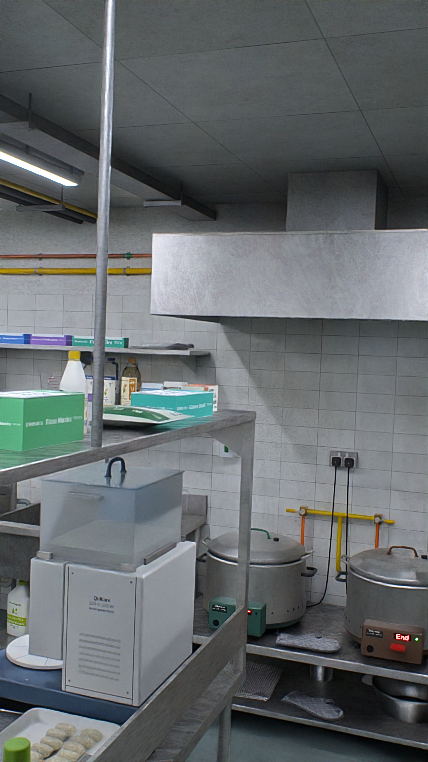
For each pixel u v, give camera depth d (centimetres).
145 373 439.9
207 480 428.6
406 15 179.7
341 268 309.2
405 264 300.5
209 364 426.2
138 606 182.7
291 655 339.6
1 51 211.5
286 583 359.8
